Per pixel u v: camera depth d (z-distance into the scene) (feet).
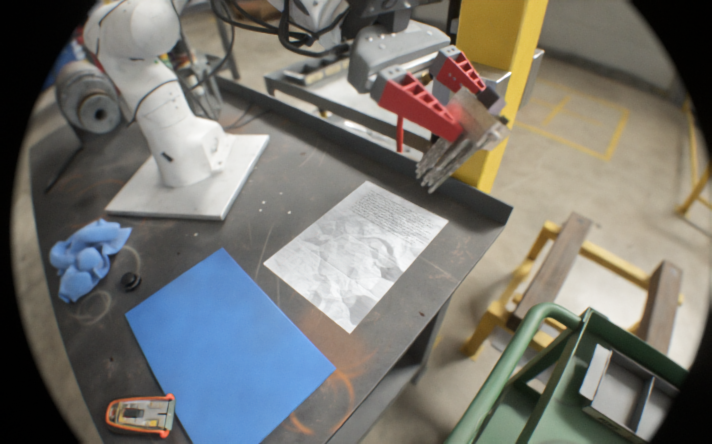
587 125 8.271
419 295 1.632
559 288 3.154
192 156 2.166
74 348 1.450
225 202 2.107
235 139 2.653
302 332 1.516
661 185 6.480
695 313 4.280
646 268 4.980
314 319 1.561
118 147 2.823
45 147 3.033
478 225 1.951
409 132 2.874
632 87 10.317
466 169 1.959
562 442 1.207
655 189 6.386
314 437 1.204
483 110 0.820
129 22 1.339
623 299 4.615
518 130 8.073
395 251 1.833
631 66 10.007
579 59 11.222
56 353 4.239
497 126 0.806
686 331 4.102
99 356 1.428
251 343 1.470
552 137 7.822
